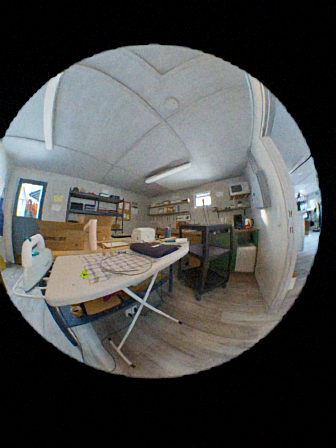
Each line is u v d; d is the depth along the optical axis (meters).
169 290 1.102
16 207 0.750
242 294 0.663
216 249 1.155
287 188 0.332
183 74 0.247
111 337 0.333
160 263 0.399
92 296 0.159
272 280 0.391
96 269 0.289
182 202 2.727
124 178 2.204
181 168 1.669
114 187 2.731
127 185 2.646
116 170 1.815
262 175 0.716
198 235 1.861
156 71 0.240
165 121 0.774
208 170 1.739
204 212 2.241
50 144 0.678
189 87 0.362
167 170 1.846
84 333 0.277
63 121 0.507
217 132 0.806
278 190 0.446
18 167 0.667
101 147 1.116
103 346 0.214
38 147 0.639
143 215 3.564
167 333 0.429
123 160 1.505
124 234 1.181
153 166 1.736
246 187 1.386
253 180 0.919
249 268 1.060
